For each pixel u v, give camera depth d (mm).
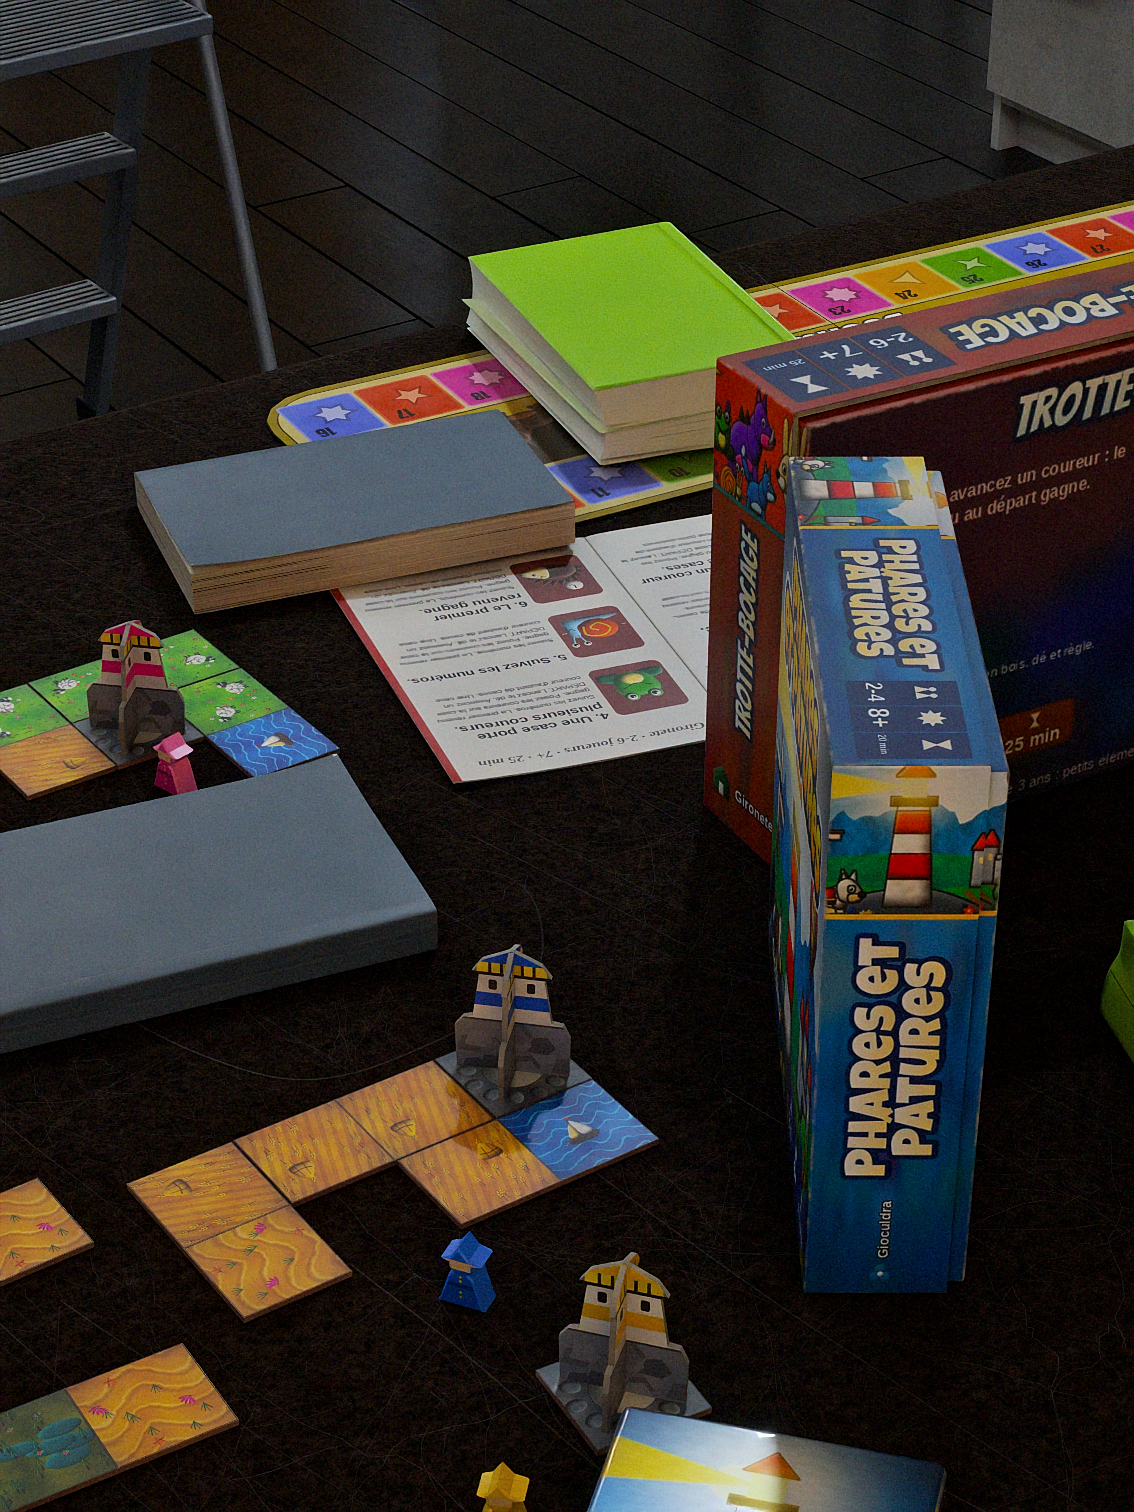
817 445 1124
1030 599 1212
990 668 1219
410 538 1411
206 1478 947
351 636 1378
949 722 931
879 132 5069
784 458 1134
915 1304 1012
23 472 1513
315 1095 1104
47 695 1331
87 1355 992
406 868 1187
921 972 949
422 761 1291
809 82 5263
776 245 1748
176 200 4823
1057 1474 948
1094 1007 1148
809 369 1151
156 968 1135
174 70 5313
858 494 1055
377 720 1318
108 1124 1090
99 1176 1066
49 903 1168
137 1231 1042
